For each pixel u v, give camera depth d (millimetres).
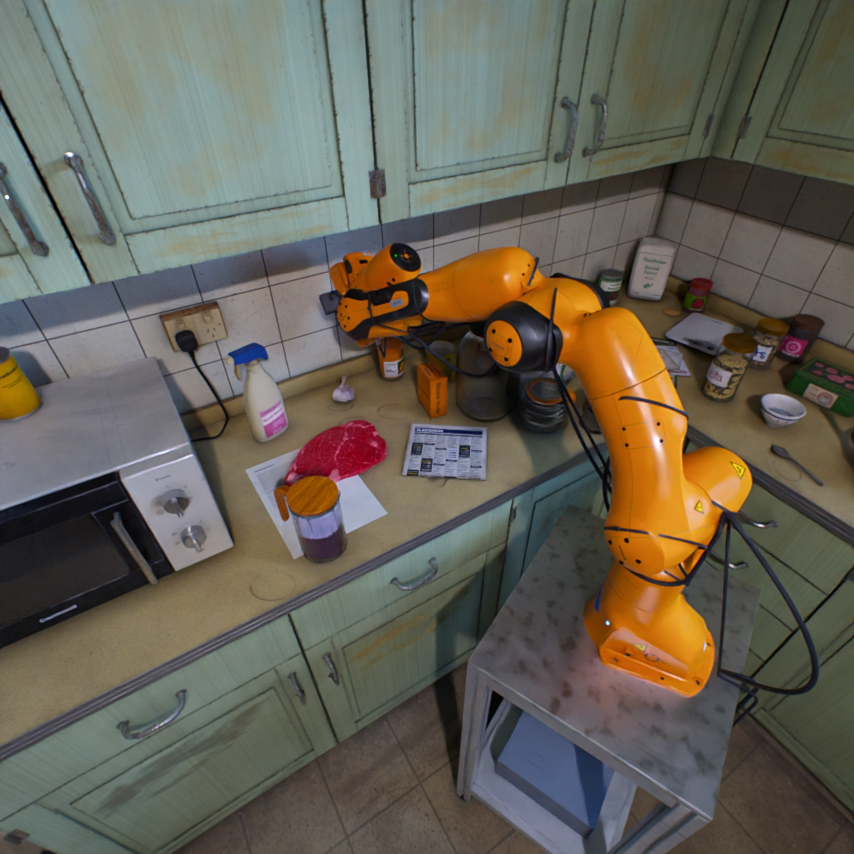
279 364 1334
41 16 573
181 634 880
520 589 999
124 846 1129
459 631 1456
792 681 1341
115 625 893
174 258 771
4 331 973
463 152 930
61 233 681
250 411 1186
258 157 757
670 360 1513
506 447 1239
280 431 1269
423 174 917
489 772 1367
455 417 1326
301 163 793
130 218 717
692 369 1491
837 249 1413
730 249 1654
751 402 1371
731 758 1523
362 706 1390
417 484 1147
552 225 1573
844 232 1386
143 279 1049
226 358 1087
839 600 1145
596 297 763
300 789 1465
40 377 1050
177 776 1081
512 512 1205
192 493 877
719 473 701
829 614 1178
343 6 708
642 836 889
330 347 1390
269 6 667
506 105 923
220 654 922
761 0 1107
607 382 670
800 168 1152
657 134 1169
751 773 1495
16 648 864
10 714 786
